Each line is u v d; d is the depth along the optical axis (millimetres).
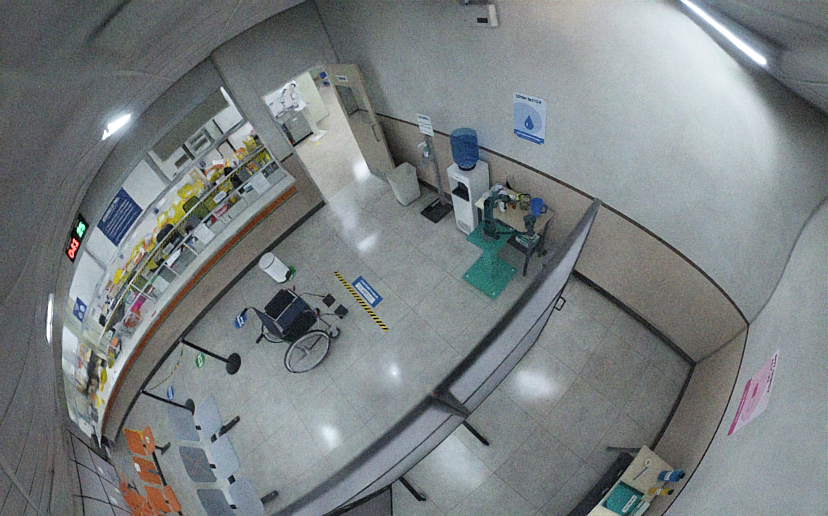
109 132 698
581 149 1697
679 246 1411
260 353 3173
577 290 2648
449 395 758
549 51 1312
